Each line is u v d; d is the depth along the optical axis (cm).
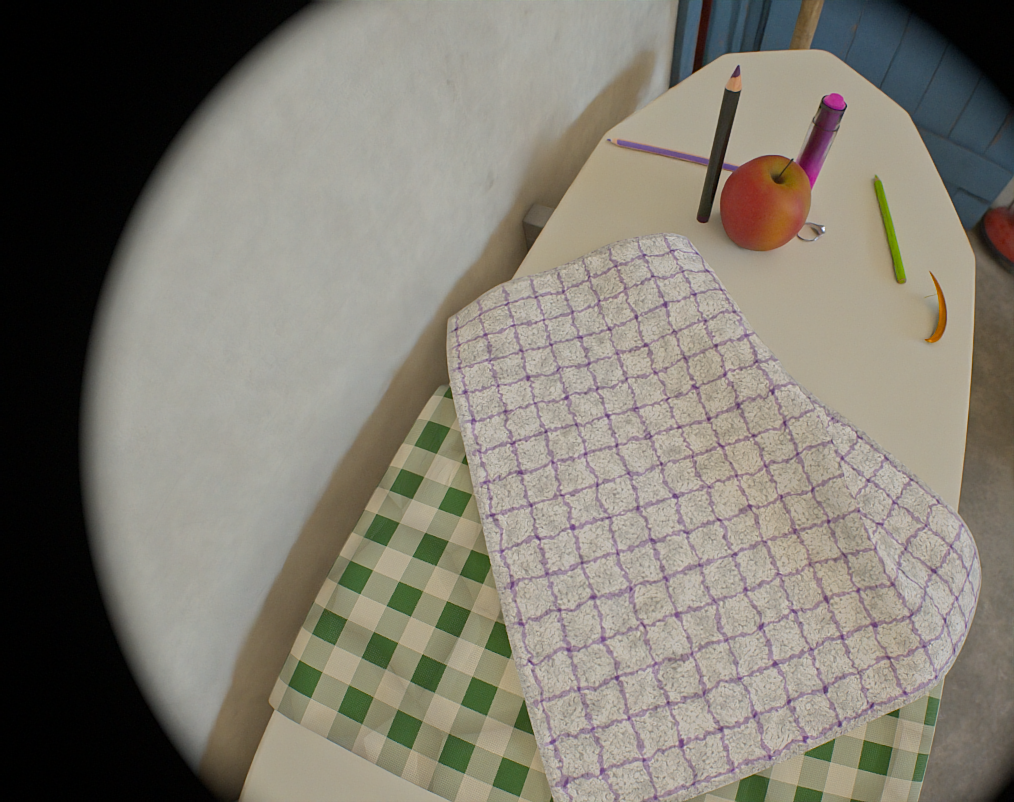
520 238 39.8
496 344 29.3
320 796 20.5
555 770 20.8
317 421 24.6
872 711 21.6
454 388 27.8
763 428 26.2
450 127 25.5
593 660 22.7
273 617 26.0
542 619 23.4
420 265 28.3
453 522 25.5
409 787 20.9
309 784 20.7
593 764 21.0
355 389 26.8
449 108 24.7
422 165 24.7
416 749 21.4
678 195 34.8
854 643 22.9
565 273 31.2
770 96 39.9
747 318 30.7
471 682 22.6
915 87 119.0
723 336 27.6
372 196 22.2
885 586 22.2
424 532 25.2
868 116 39.4
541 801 20.7
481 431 27.0
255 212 16.5
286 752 21.2
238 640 23.5
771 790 20.8
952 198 143.6
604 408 27.8
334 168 19.3
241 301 17.5
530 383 28.3
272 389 20.8
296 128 16.6
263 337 19.3
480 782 20.9
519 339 29.4
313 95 16.5
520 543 24.8
